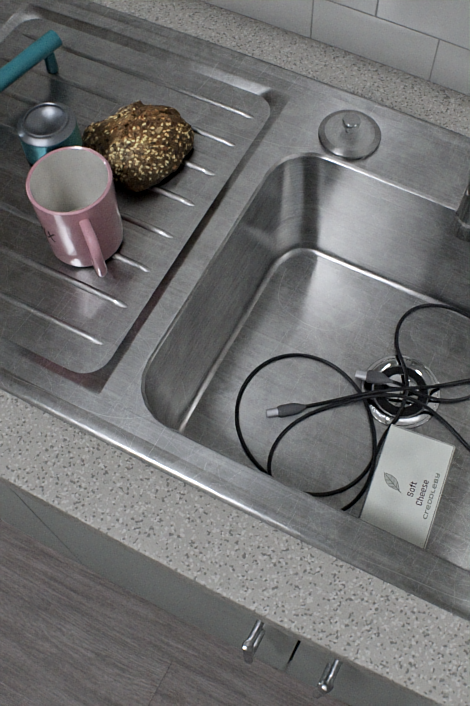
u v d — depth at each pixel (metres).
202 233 0.816
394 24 0.869
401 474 0.818
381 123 0.882
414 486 0.812
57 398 0.734
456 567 0.665
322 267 0.988
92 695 1.449
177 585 1.009
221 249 0.811
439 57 0.878
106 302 0.787
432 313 0.959
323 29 0.923
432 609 0.651
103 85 0.917
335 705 1.442
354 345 0.940
